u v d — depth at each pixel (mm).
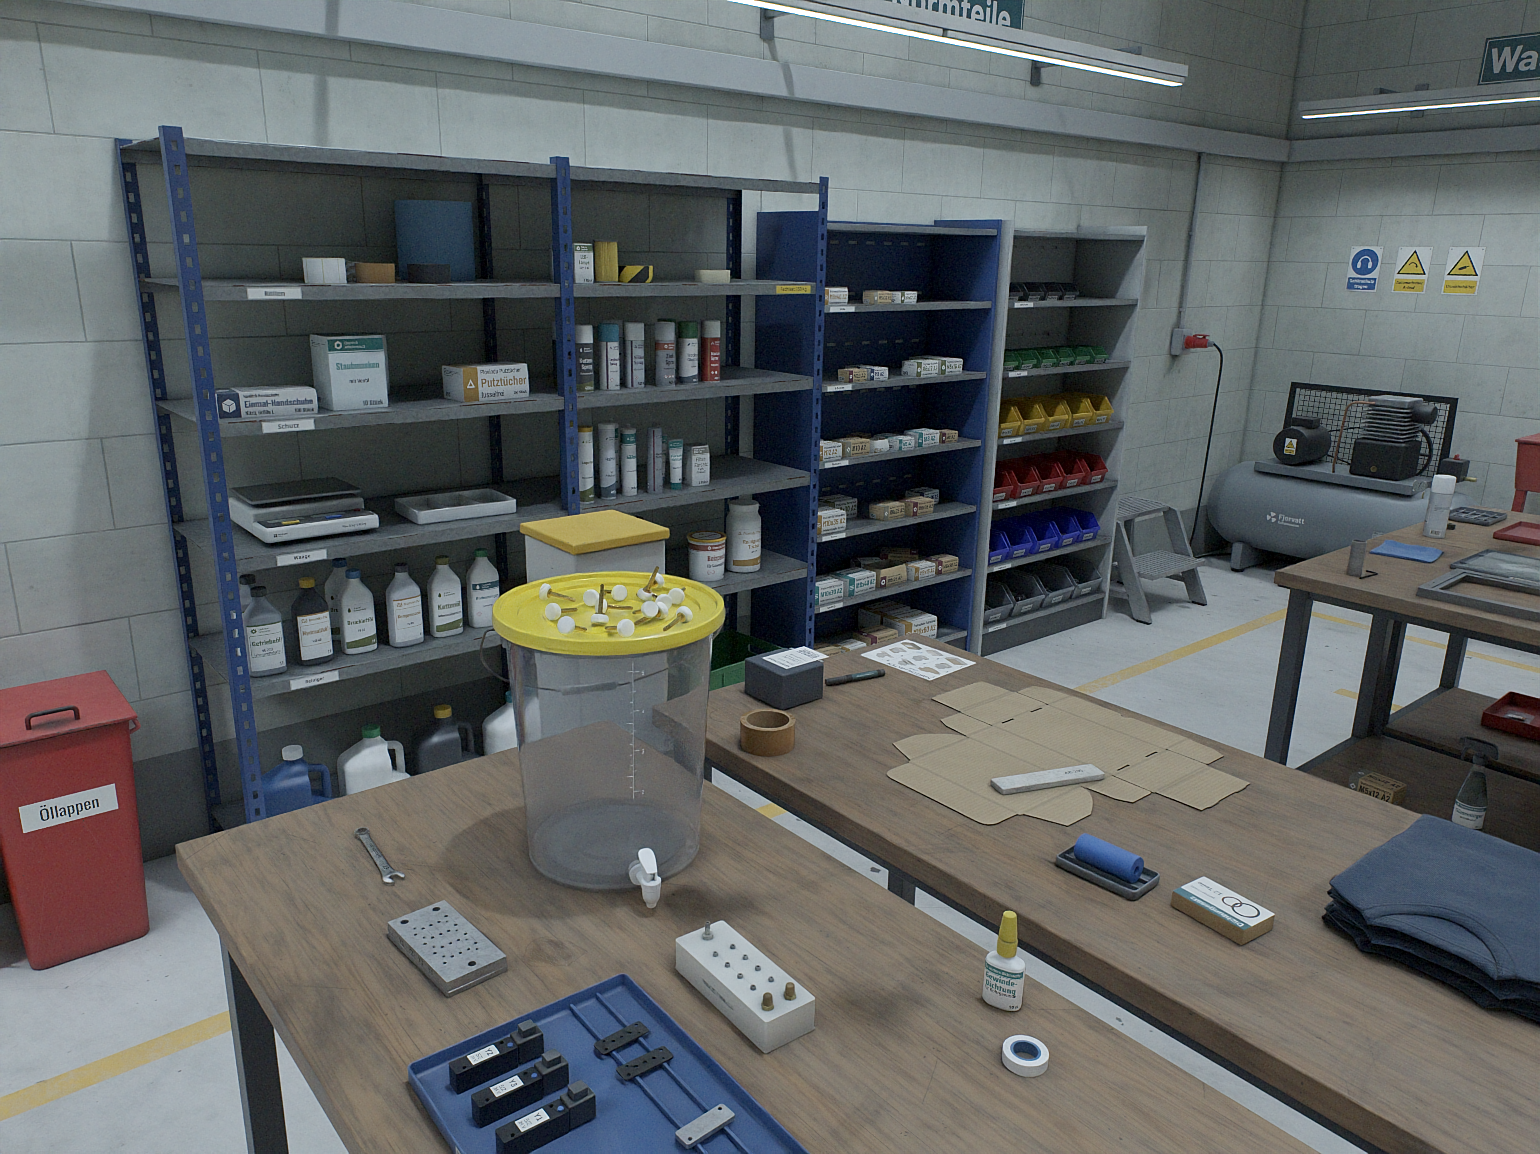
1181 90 5670
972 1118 1160
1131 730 2108
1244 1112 1176
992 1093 1195
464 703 3838
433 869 1601
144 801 3241
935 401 4916
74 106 2763
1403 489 5815
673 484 3666
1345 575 3188
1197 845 1707
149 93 2855
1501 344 5768
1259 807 1829
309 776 3542
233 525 3100
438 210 3151
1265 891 1586
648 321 3960
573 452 3313
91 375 2915
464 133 3391
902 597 5180
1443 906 1453
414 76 3260
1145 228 5111
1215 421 6645
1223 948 1454
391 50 3203
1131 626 5541
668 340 3499
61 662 3023
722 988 1300
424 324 3446
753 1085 1199
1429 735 3773
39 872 2725
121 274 2906
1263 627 5565
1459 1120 1172
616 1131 1128
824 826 1895
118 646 3103
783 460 4270
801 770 1926
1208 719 4441
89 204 2828
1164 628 5521
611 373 3409
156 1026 2602
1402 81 5918
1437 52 5775
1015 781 1868
